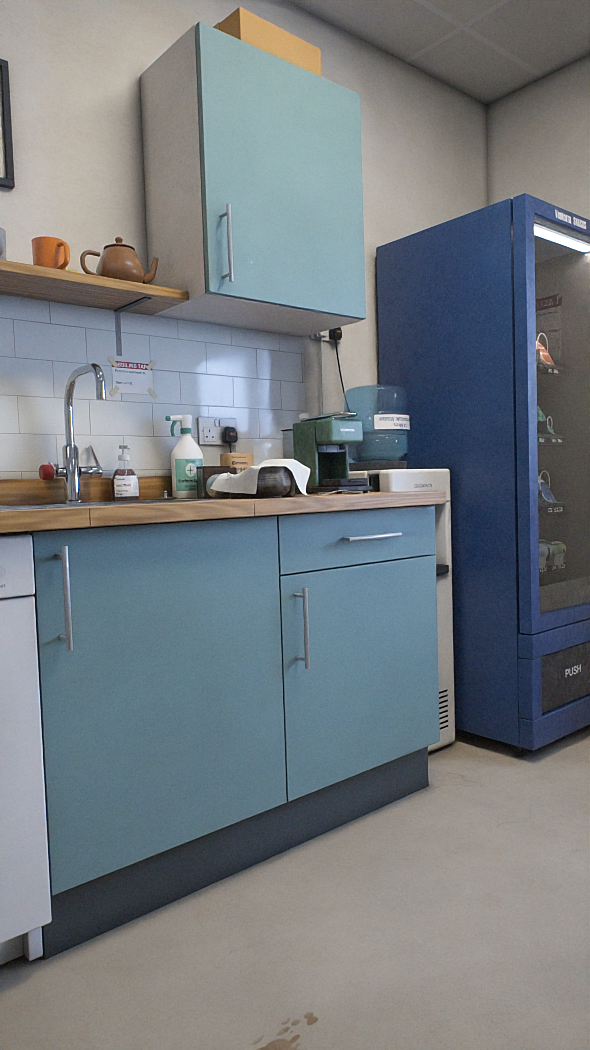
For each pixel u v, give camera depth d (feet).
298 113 6.956
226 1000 4.375
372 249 9.139
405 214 9.523
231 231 6.313
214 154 6.351
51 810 4.650
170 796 5.215
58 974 4.661
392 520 6.677
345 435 7.114
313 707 6.092
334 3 8.252
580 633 8.343
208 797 5.427
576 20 8.703
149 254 7.078
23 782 4.484
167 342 7.247
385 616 6.643
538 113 10.001
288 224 6.905
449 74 9.774
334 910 5.261
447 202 10.077
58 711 4.666
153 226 6.989
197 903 5.407
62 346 6.554
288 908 5.305
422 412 8.628
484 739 8.610
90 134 6.710
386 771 6.937
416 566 6.908
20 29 6.282
